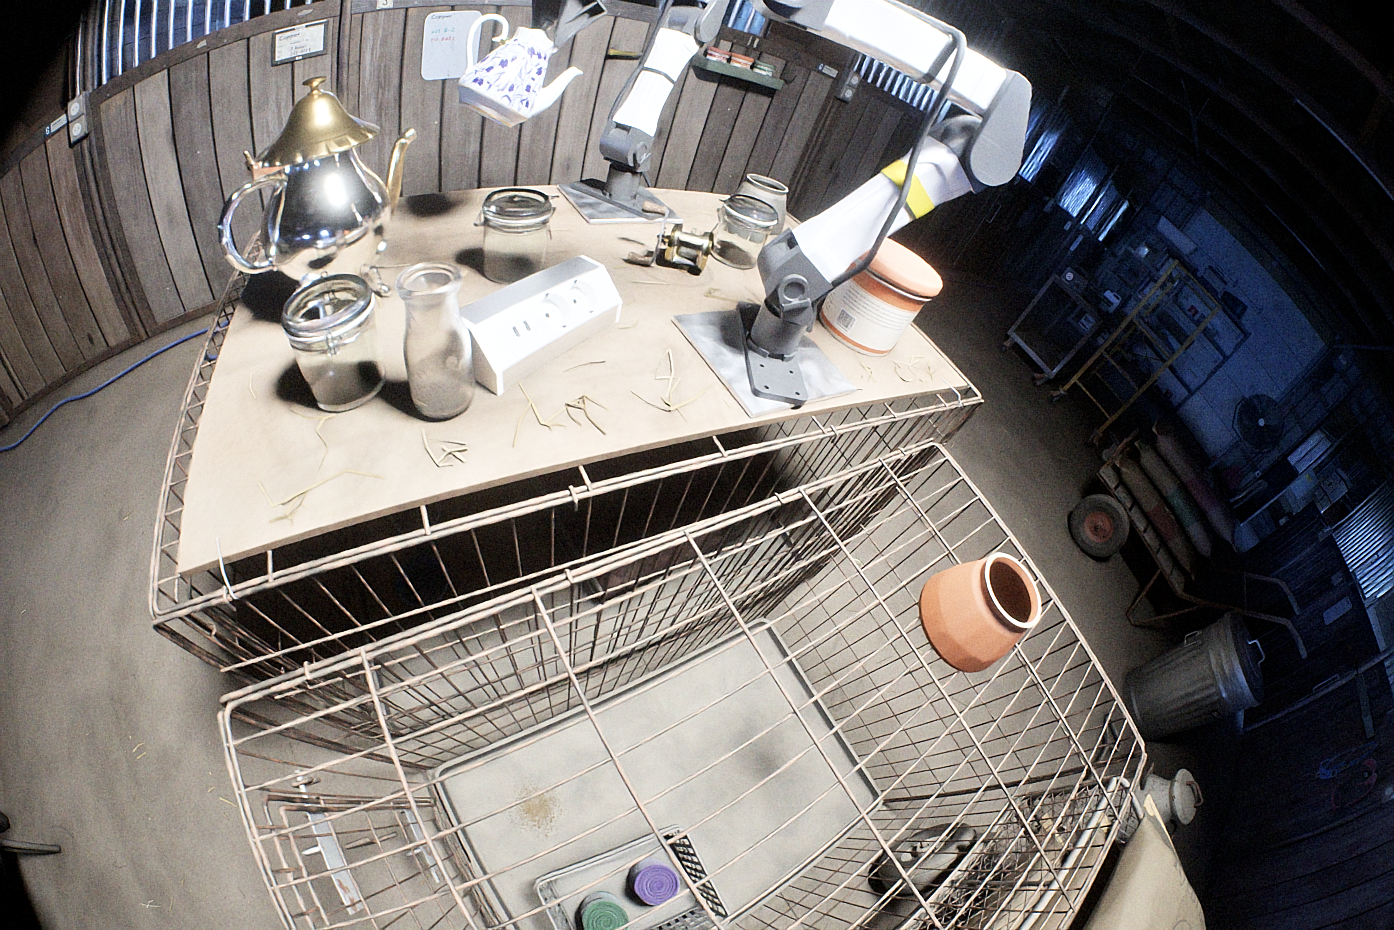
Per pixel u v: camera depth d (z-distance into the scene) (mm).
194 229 871
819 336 679
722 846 883
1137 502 1842
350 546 957
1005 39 1834
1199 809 1279
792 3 232
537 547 1165
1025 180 3303
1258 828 997
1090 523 1944
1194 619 2158
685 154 2001
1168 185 4377
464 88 376
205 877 387
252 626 775
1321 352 2946
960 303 3482
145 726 484
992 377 2776
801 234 461
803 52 1728
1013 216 3756
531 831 786
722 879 836
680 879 813
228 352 338
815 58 1736
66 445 591
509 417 417
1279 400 3850
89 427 686
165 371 962
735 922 763
